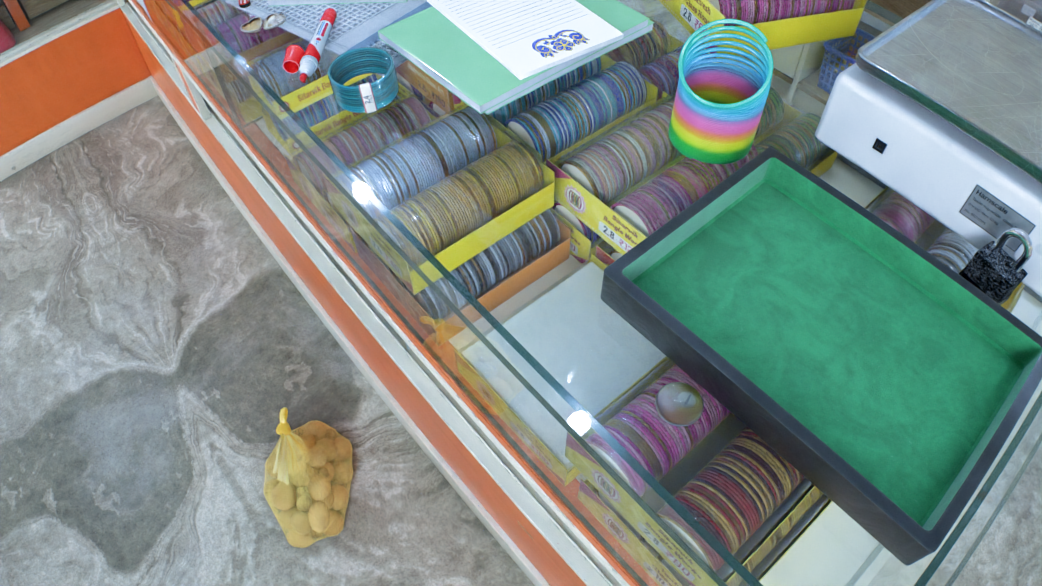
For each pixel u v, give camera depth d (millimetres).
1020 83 478
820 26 660
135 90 2146
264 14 718
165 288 1693
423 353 705
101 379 1524
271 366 1548
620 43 664
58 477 1365
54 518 1305
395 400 1404
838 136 536
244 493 1357
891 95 487
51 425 1444
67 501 1331
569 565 919
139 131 2102
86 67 1981
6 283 1713
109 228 1832
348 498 1327
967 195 464
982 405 408
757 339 445
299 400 1493
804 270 480
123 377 1528
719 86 574
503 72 607
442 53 626
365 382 1521
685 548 374
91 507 1325
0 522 1290
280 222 1367
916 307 458
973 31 524
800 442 374
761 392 391
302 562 1270
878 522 353
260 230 1704
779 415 382
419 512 1336
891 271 478
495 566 1269
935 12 541
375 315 1168
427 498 1354
